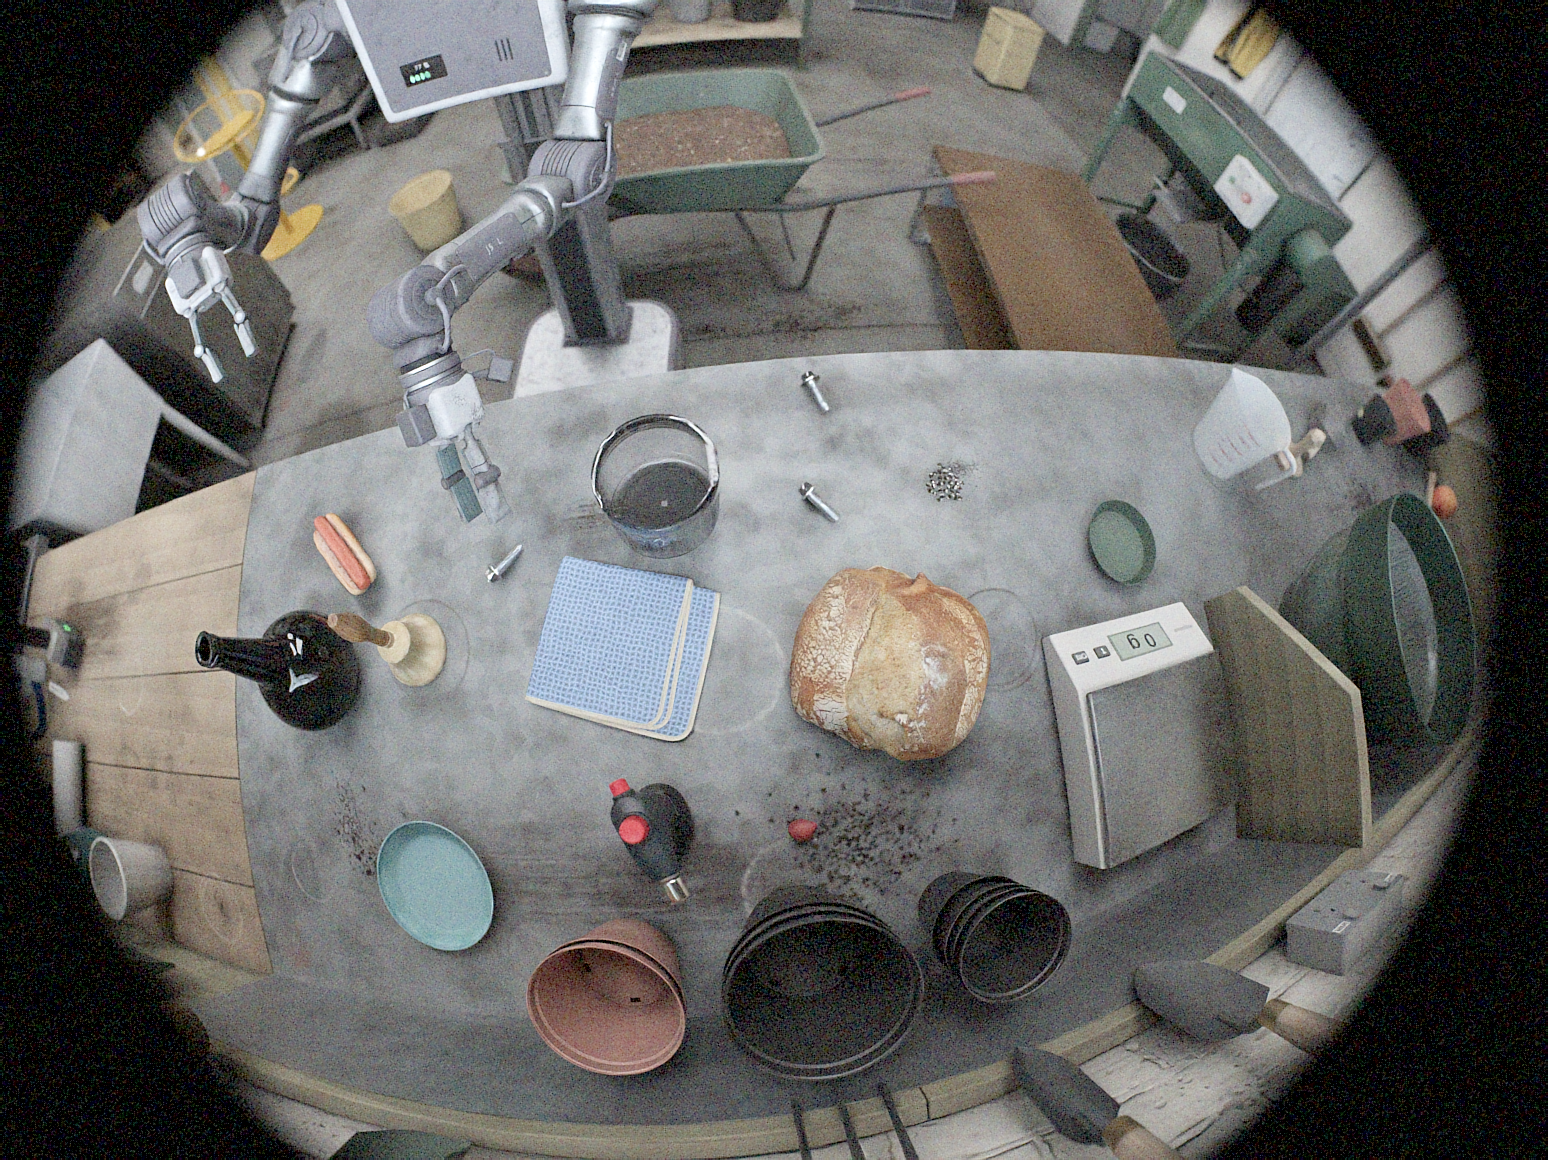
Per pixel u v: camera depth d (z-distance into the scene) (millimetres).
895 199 1996
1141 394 702
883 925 351
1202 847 515
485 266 488
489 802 522
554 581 594
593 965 439
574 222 1008
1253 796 496
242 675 392
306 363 1709
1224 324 1954
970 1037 336
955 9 3011
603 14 433
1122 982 333
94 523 796
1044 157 2225
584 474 630
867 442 653
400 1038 354
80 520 743
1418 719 317
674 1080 336
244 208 478
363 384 1675
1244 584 621
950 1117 259
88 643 520
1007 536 625
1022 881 512
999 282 1307
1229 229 1257
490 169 2042
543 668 554
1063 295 1313
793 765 548
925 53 2571
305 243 1943
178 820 464
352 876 480
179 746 497
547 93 700
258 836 478
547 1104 287
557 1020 353
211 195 1039
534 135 782
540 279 1784
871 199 1987
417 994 443
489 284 1805
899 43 2602
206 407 1328
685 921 497
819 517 624
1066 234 1403
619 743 548
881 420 662
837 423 658
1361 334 1603
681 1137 255
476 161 2071
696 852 519
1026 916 413
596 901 498
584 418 651
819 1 2841
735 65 2369
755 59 2404
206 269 355
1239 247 1258
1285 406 731
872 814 535
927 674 477
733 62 2383
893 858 521
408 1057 321
